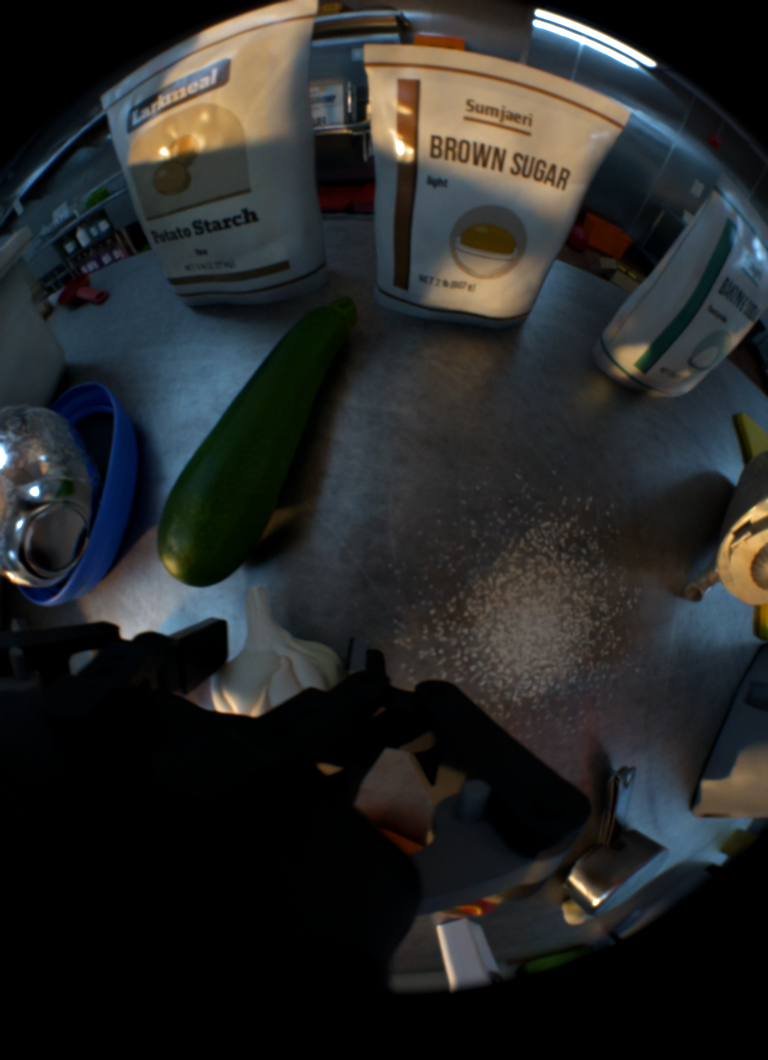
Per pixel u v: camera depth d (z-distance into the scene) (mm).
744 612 140
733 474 187
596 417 190
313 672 94
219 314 211
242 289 189
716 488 179
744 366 1839
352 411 181
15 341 98
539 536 161
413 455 173
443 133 80
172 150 68
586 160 73
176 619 136
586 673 135
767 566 80
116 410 142
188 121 52
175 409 179
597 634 142
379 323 207
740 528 111
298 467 168
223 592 144
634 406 198
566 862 75
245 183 108
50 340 149
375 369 192
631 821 82
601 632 143
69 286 228
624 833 71
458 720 51
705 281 87
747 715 80
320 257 196
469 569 154
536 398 192
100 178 856
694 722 111
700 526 166
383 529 159
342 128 853
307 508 161
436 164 98
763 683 87
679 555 158
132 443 160
